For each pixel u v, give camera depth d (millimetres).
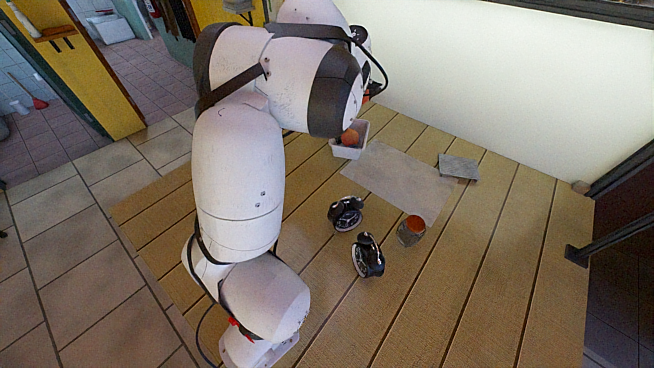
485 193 958
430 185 983
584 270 759
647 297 1557
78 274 1622
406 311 678
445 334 642
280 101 258
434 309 682
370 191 960
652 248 1657
